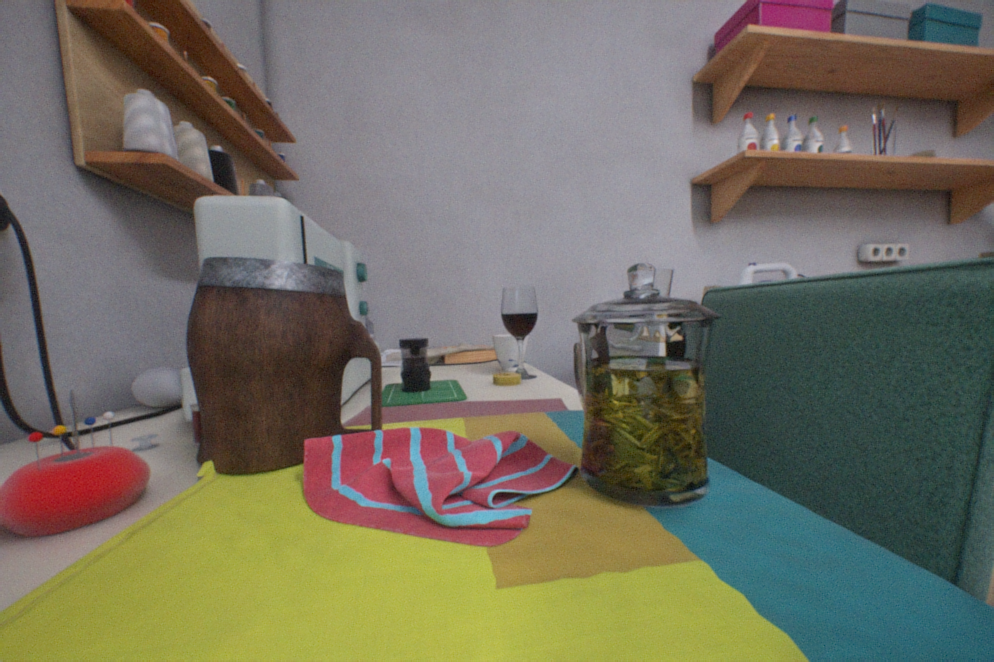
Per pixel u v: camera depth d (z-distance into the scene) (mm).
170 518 234
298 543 203
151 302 624
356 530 214
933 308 366
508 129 1234
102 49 533
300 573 179
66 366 478
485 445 281
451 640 139
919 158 1208
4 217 367
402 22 1158
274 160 958
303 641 141
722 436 629
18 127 435
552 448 333
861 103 1434
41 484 216
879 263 1505
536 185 1263
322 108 1142
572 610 151
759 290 583
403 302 1224
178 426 450
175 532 218
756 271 1269
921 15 1196
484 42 1200
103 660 135
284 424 299
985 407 329
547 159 1262
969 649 128
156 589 171
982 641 130
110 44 547
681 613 147
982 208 1448
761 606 150
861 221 1476
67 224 488
